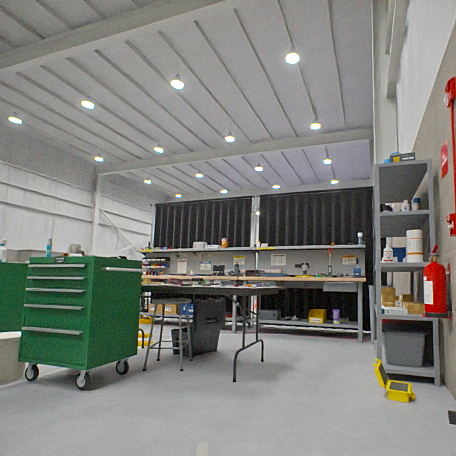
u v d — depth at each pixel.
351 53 11.331
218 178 25.568
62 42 10.567
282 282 4.495
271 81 13.001
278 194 5.175
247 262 5.048
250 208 5.354
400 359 2.374
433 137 2.455
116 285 2.177
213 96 14.018
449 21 2.330
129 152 20.347
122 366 2.314
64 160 20.279
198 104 14.779
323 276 4.164
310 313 4.264
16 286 3.071
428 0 3.163
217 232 5.514
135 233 26.487
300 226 5.015
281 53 11.383
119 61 11.927
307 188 26.131
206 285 2.455
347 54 11.384
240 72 12.459
